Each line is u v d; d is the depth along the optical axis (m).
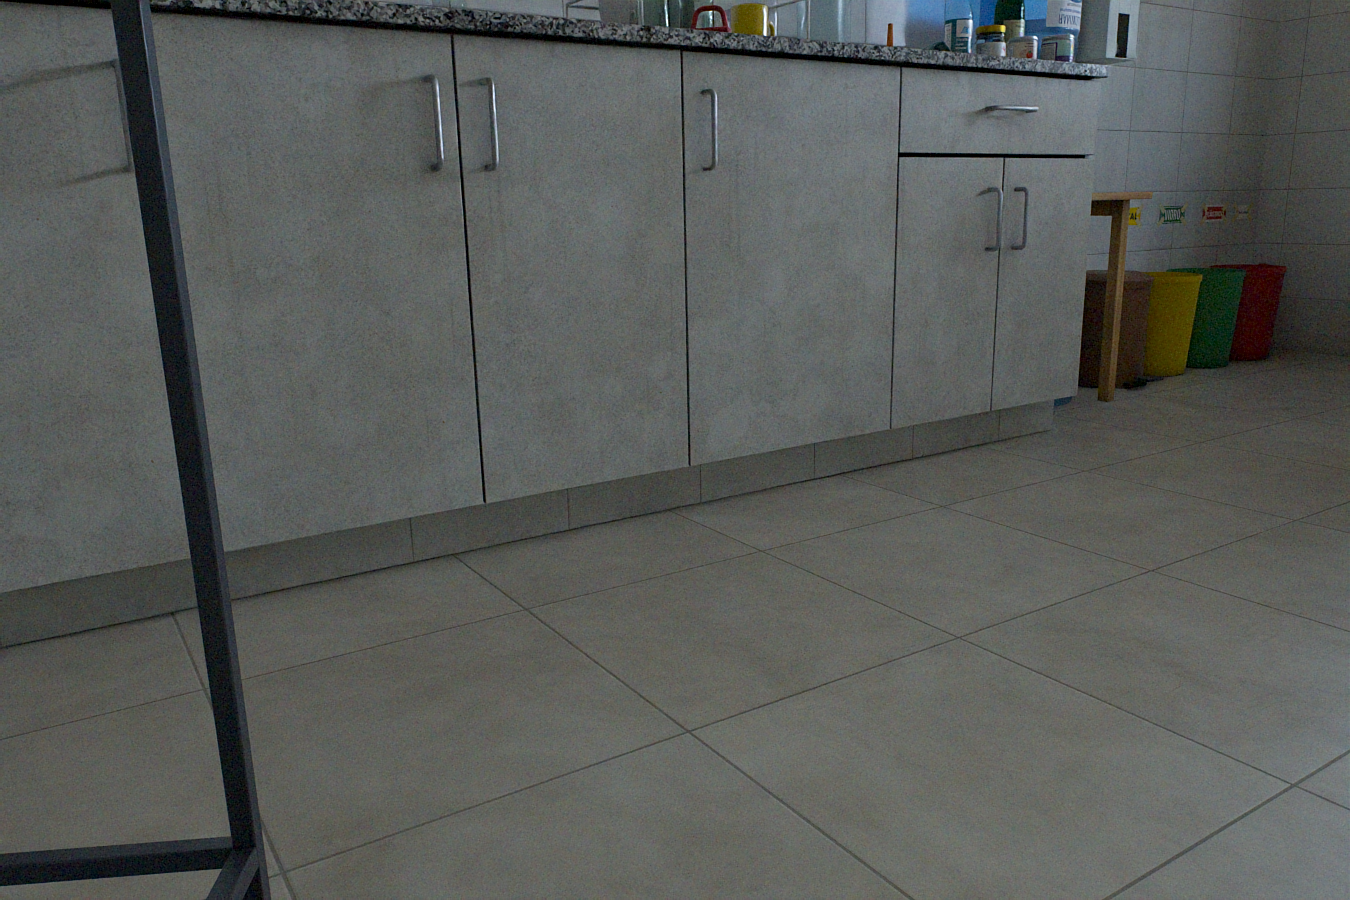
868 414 2.190
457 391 1.671
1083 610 1.497
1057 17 2.726
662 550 1.795
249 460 1.514
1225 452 2.389
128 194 1.364
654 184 1.798
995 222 2.292
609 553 1.786
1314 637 1.391
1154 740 1.137
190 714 1.243
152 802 1.058
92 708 1.263
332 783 1.086
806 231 2.003
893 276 2.153
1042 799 1.031
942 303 2.249
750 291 1.957
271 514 1.546
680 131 1.806
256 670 1.359
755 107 1.883
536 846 0.972
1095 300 3.161
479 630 1.472
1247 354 3.665
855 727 1.179
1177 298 3.313
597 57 1.693
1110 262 2.918
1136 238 3.537
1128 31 3.136
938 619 1.476
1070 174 2.400
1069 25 2.746
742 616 1.502
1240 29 3.635
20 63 1.274
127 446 1.422
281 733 1.193
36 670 1.373
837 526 1.907
